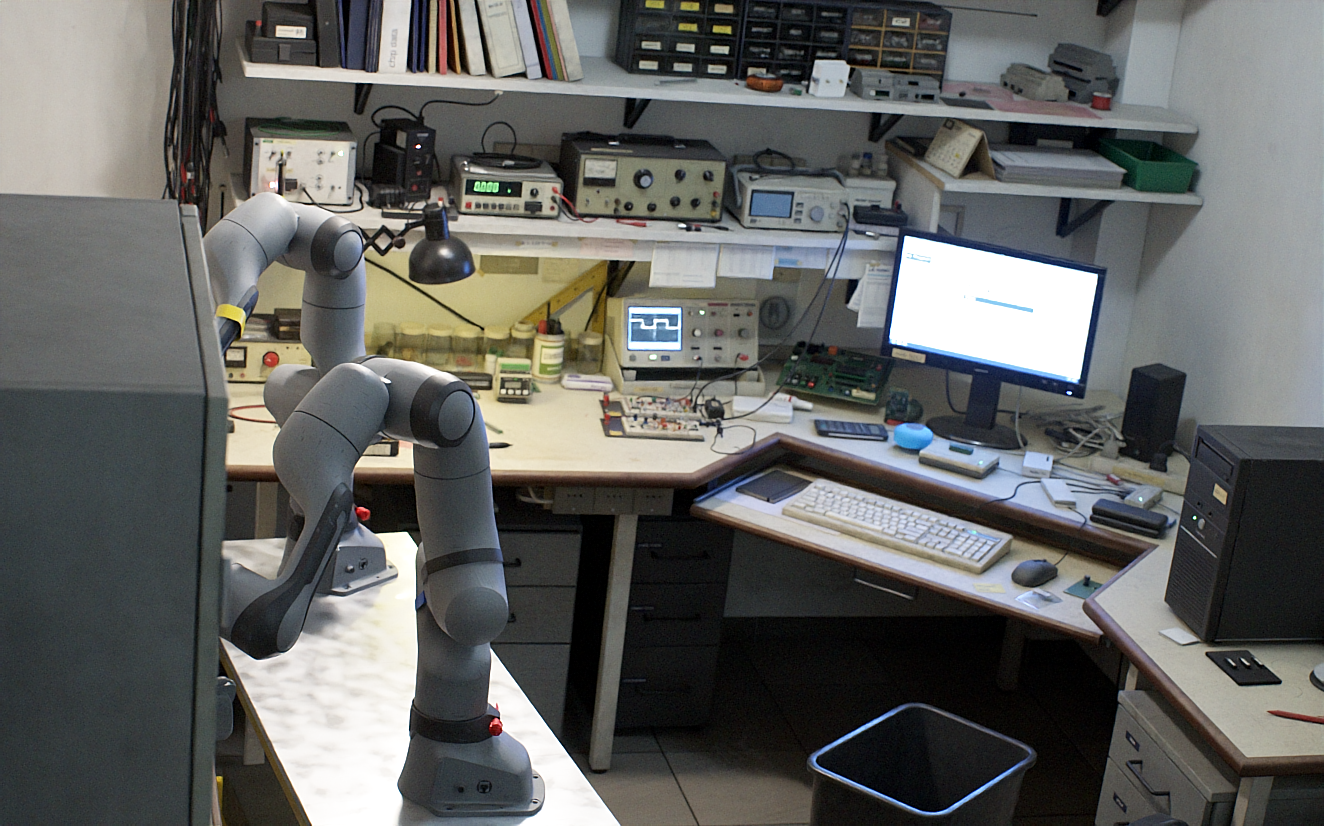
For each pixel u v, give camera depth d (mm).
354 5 4734
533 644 4994
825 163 5438
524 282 5365
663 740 5251
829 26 5249
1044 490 4899
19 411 1757
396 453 4672
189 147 4927
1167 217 5424
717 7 5053
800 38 5137
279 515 5417
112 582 1822
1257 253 5001
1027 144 5401
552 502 4789
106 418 1776
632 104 5264
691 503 5156
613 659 4972
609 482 4719
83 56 4956
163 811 1899
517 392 5045
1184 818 4002
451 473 3241
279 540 4300
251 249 3717
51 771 1864
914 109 5068
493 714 3420
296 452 3023
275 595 2923
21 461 1771
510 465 4701
